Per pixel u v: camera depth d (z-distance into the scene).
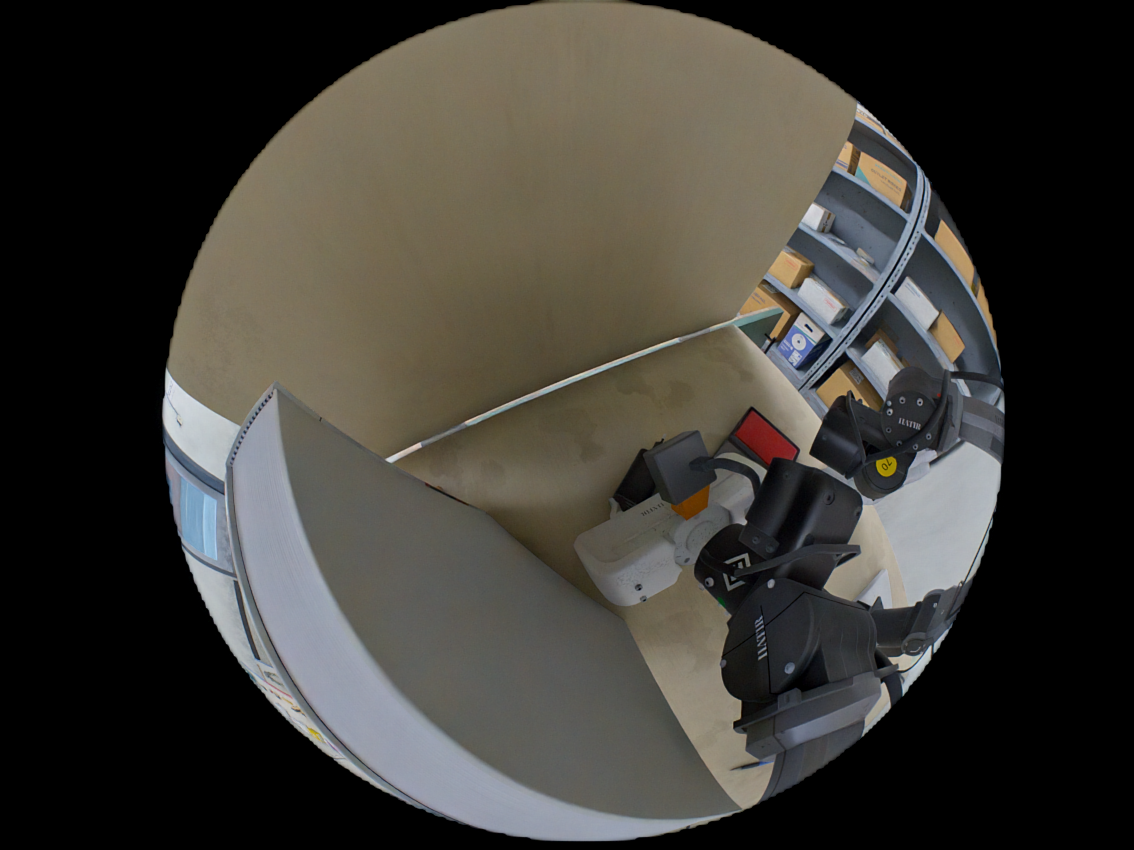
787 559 0.094
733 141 0.117
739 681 0.059
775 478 0.131
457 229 0.132
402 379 0.227
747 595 0.108
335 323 0.133
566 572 0.272
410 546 0.080
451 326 0.205
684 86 0.070
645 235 0.203
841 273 1.068
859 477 0.167
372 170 0.068
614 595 0.176
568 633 0.112
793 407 0.370
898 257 0.476
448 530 0.134
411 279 0.146
